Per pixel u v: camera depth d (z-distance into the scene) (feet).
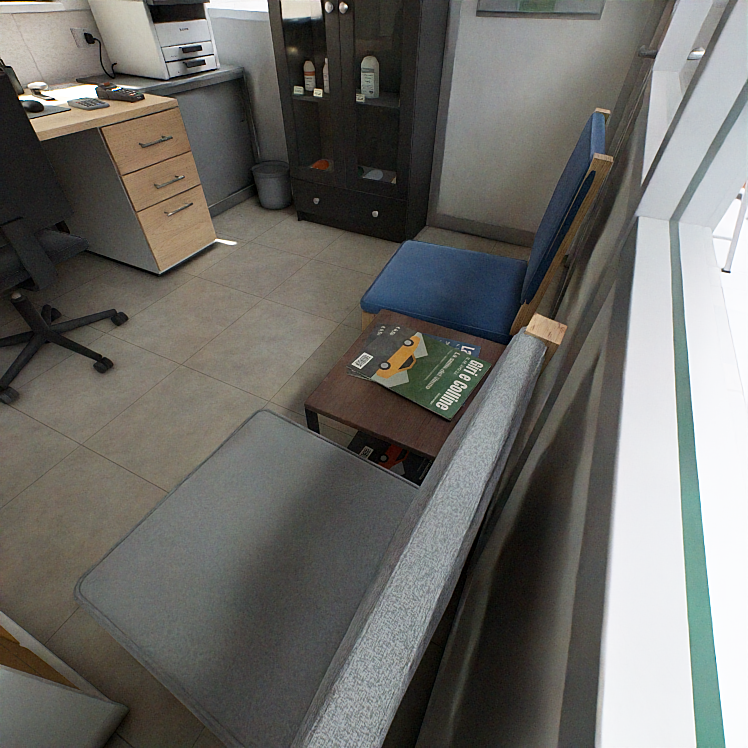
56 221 4.446
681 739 0.420
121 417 4.873
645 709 0.436
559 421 1.591
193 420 4.845
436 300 3.889
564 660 0.657
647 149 1.819
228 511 2.366
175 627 1.938
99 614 2.013
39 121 5.192
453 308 3.805
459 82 6.885
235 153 8.954
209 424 4.804
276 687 1.788
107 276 7.120
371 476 2.522
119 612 2.000
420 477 3.656
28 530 3.893
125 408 4.973
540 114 6.658
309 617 1.975
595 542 0.616
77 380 5.309
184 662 1.850
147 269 7.079
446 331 3.502
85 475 4.312
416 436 2.698
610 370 0.915
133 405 5.009
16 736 2.150
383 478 2.517
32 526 3.921
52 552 3.747
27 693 2.119
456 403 2.866
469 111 7.080
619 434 0.694
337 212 8.136
